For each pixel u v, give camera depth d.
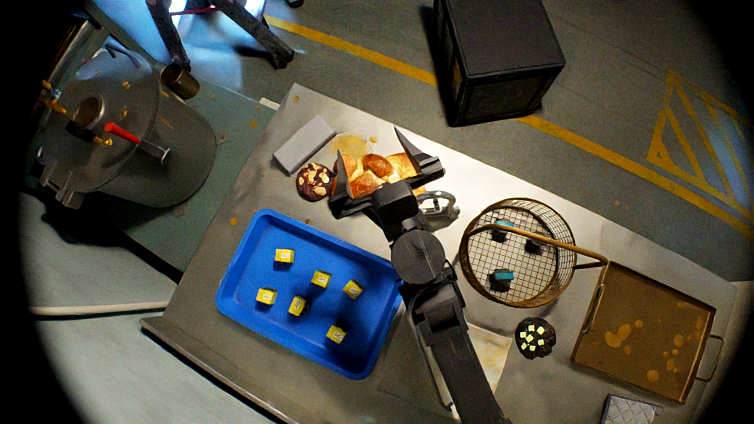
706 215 1.447
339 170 0.461
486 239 0.710
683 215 1.457
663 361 0.627
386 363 0.670
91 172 0.703
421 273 0.363
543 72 1.249
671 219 1.457
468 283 0.693
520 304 0.642
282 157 0.755
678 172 1.501
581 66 1.648
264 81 1.744
